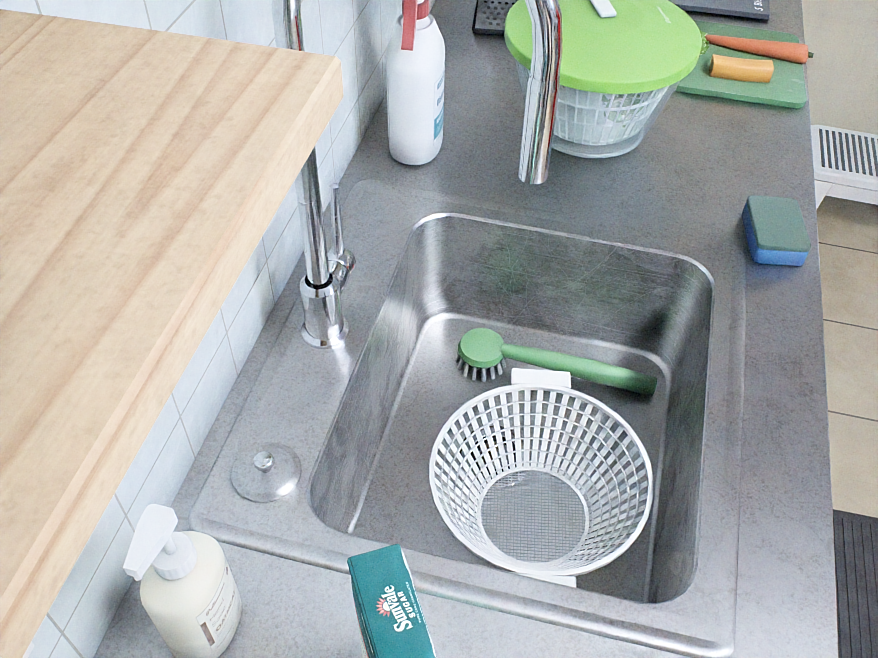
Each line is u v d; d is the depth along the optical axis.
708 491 0.841
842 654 1.647
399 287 1.060
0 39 0.342
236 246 0.274
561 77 1.058
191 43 0.341
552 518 1.012
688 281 1.077
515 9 1.151
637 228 1.091
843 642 1.663
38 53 0.335
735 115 1.268
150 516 0.609
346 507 0.977
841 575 1.759
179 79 0.324
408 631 0.566
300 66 0.331
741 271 1.043
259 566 0.783
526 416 1.035
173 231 0.268
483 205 1.115
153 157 0.292
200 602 0.655
